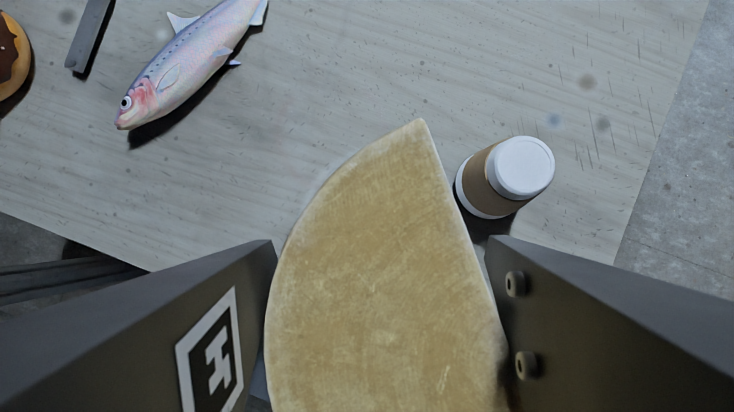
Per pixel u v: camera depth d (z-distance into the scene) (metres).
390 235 0.104
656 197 1.182
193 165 0.394
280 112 0.393
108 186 0.395
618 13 0.386
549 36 0.388
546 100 0.385
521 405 0.102
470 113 0.387
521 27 0.389
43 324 0.054
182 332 0.067
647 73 0.383
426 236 0.103
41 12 0.404
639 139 0.381
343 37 0.394
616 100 0.383
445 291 0.103
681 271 1.172
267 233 0.389
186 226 0.391
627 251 1.179
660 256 1.175
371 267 0.105
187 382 0.067
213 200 0.392
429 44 0.391
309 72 0.394
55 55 0.402
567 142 0.383
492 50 0.389
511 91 0.387
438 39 0.391
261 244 0.112
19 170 0.399
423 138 0.103
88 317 0.056
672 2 0.385
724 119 1.185
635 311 0.054
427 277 0.104
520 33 0.389
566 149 0.383
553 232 0.380
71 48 0.387
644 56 0.384
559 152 0.383
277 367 0.109
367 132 0.389
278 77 0.394
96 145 0.397
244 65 0.396
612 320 0.056
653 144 0.380
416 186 0.104
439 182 0.103
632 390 0.052
